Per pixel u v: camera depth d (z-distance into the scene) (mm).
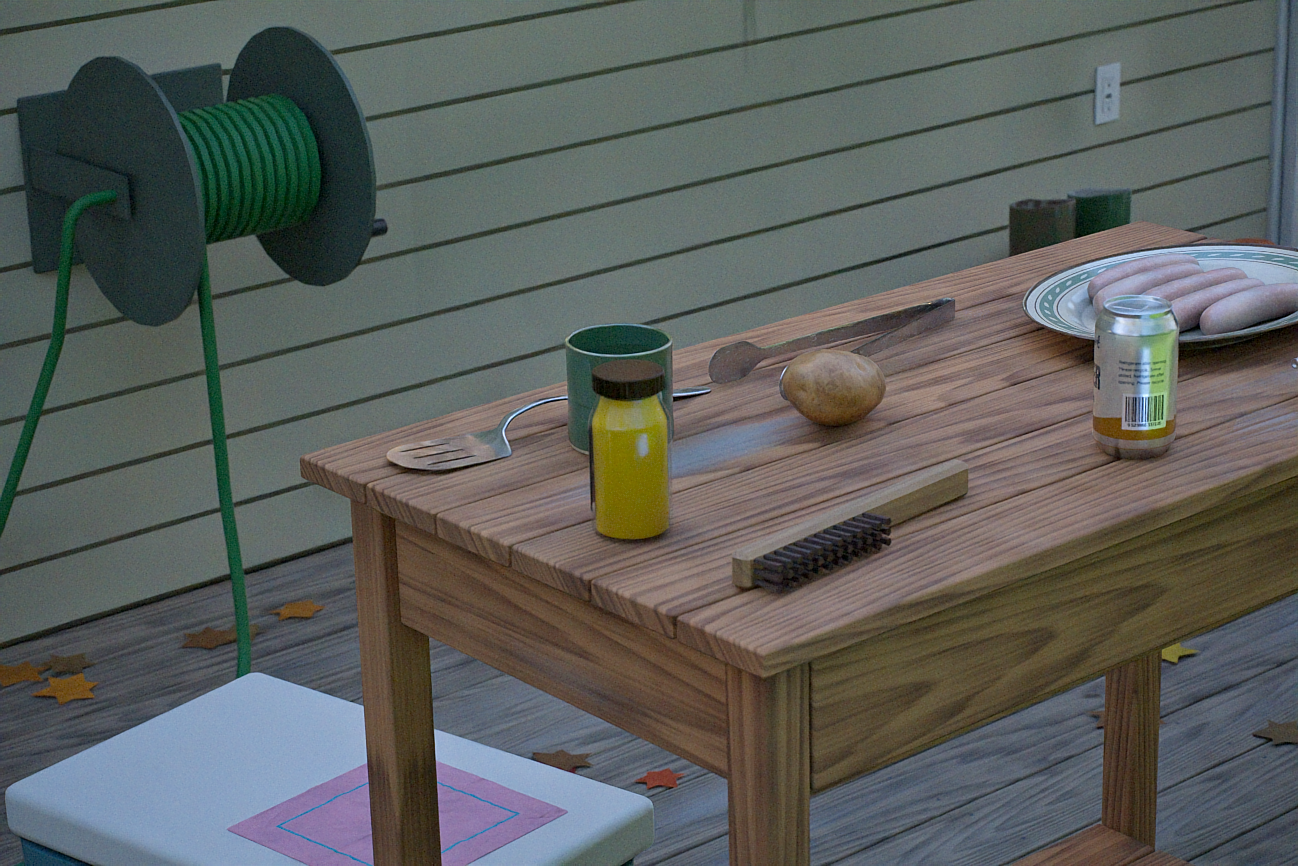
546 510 2225
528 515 2216
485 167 4689
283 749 3072
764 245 5139
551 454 2349
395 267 4618
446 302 4702
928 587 2055
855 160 5238
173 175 3863
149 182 3918
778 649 1963
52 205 4174
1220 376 2495
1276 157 6024
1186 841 3614
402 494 2268
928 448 2338
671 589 2065
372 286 4597
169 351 4376
